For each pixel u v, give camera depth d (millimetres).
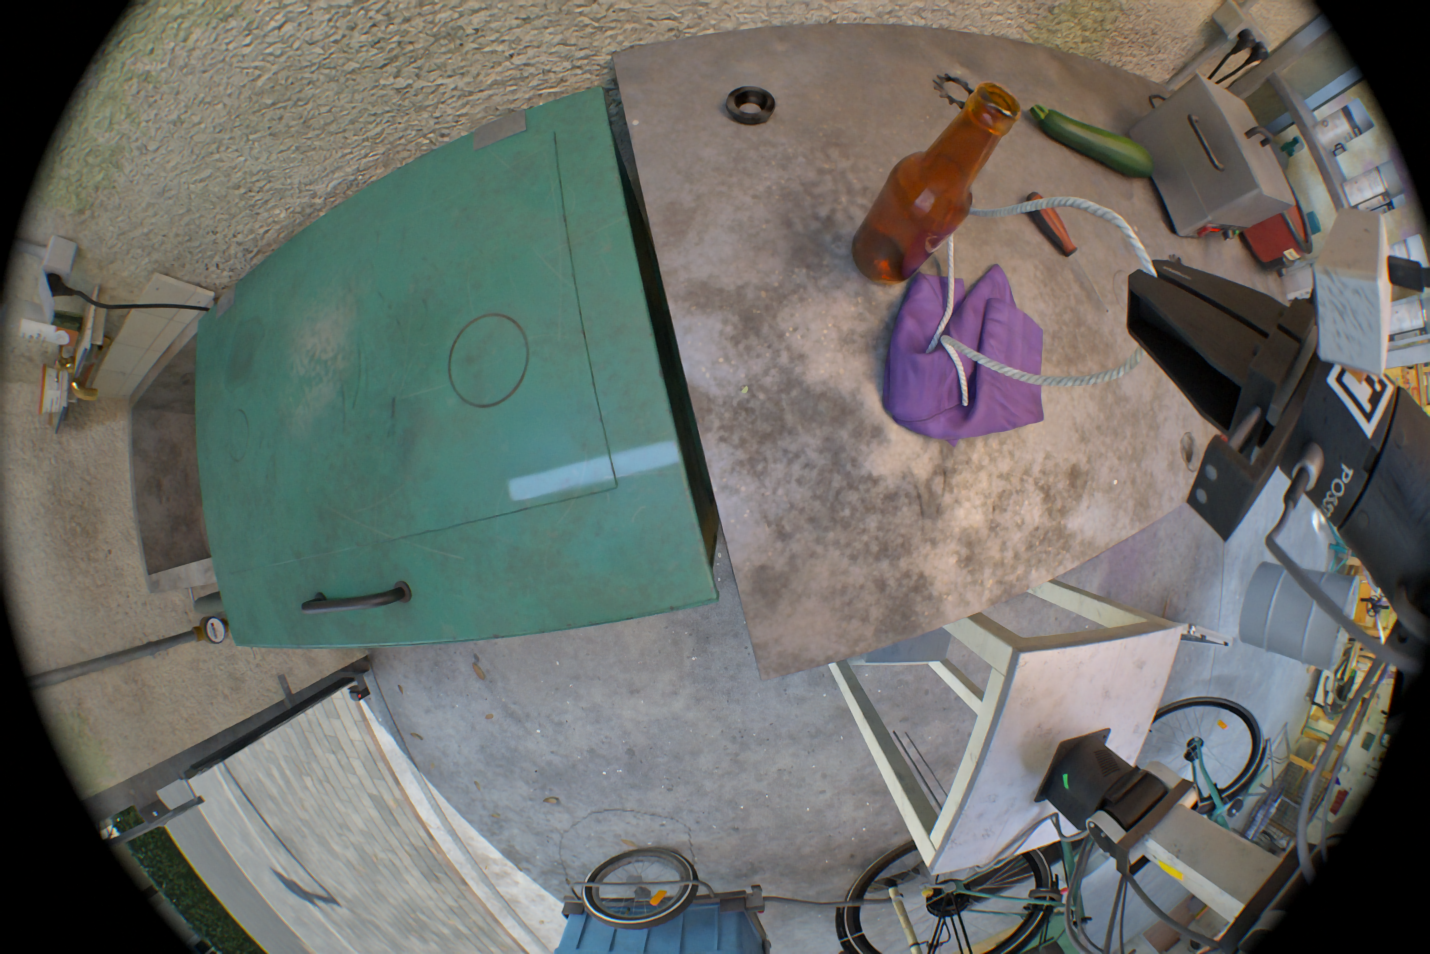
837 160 389
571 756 1233
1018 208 205
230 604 366
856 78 393
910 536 377
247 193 316
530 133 380
